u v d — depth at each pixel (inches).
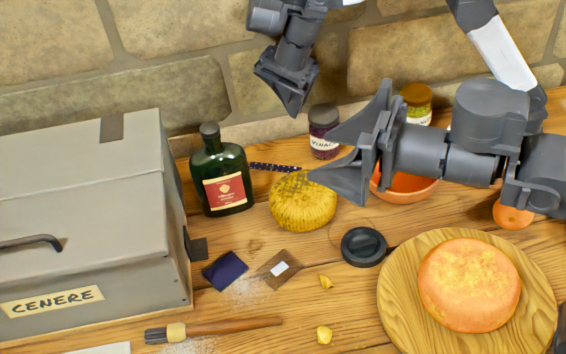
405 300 37.75
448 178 25.25
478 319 34.04
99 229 34.12
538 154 23.98
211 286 41.26
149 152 38.07
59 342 39.13
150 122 40.05
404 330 36.37
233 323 37.85
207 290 40.76
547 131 47.88
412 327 36.45
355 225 43.32
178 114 46.61
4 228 34.85
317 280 40.47
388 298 37.96
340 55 45.35
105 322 39.03
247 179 42.85
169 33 41.20
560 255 40.00
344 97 48.53
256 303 39.71
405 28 44.30
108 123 40.27
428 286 35.57
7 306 35.76
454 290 34.95
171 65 43.21
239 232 43.89
